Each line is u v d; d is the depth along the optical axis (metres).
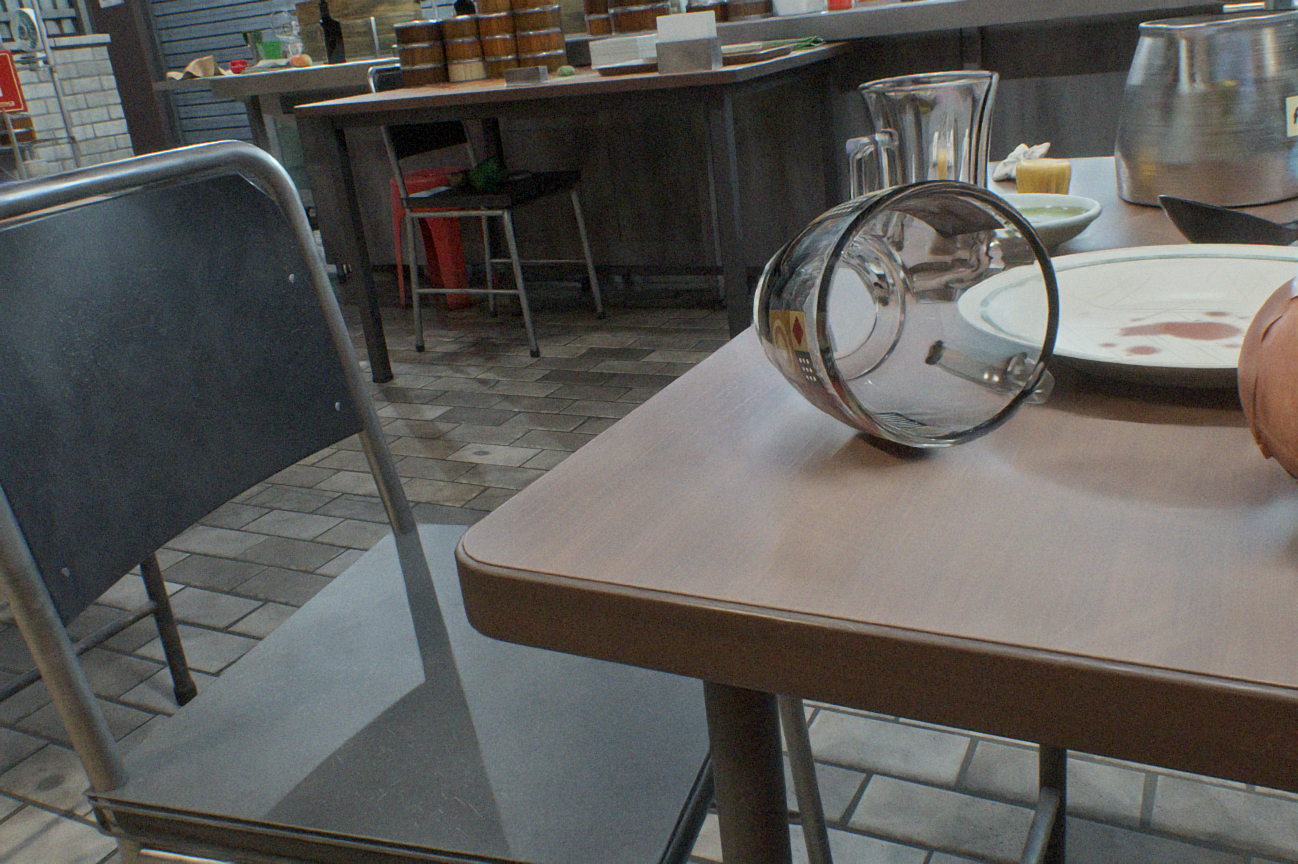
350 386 1.006
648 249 3.862
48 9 5.678
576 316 3.674
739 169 3.416
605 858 0.614
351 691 0.801
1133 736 0.259
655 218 3.804
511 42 3.139
